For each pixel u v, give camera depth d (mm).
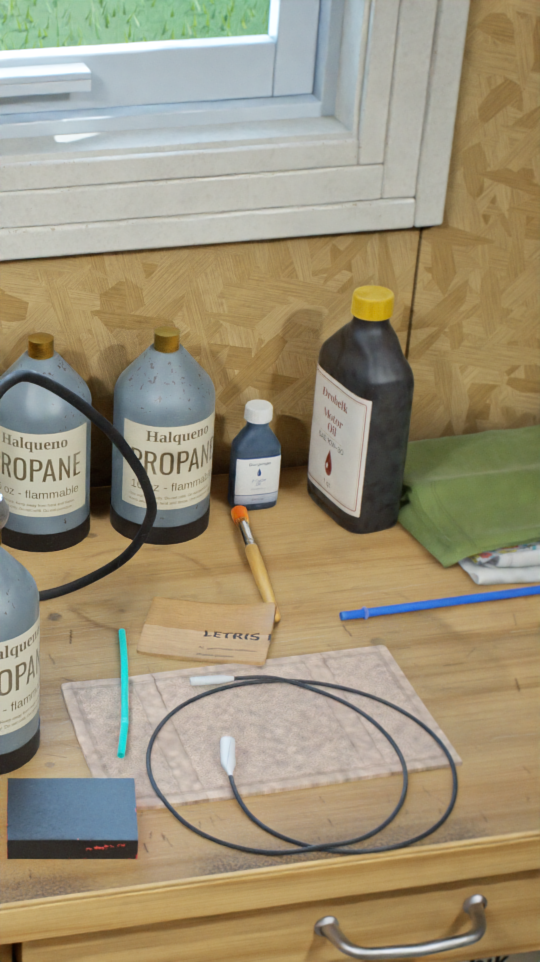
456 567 1723
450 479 1794
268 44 1729
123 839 1357
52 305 1752
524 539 1714
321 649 1607
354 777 1445
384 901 1456
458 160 1754
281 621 1646
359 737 1490
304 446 1890
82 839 1357
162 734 1495
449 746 1478
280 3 1711
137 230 1708
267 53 1733
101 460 1852
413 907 1465
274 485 1806
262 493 1807
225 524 1795
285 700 1534
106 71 1712
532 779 1448
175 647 1605
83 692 1547
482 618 1647
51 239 1697
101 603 1674
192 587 1696
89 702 1534
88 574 1668
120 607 1668
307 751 1474
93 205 1692
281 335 1816
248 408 1766
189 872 1356
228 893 1361
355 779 1446
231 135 1710
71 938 1411
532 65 1717
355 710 1518
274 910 1437
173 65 1722
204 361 1815
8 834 1362
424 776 1452
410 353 1856
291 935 1455
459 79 1692
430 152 1724
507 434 1896
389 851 1375
